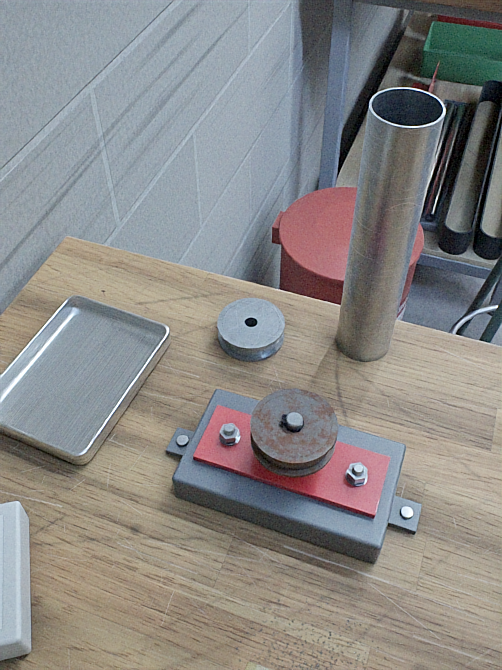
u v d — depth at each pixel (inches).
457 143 81.77
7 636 16.64
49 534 19.65
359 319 22.30
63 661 17.37
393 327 23.17
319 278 53.44
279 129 59.45
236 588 18.59
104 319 25.04
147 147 35.54
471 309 62.79
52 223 28.78
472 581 18.69
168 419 22.27
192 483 19.43
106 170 32.02
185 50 36.89
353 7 55.06
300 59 60.06
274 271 72.36
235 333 23.71
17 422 22.08
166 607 18.26
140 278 26.68
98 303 24.73
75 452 20.56
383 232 19.33
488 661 17.33
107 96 30.36
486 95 88.16
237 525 19.81
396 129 16.84
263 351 23.80
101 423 22.04
